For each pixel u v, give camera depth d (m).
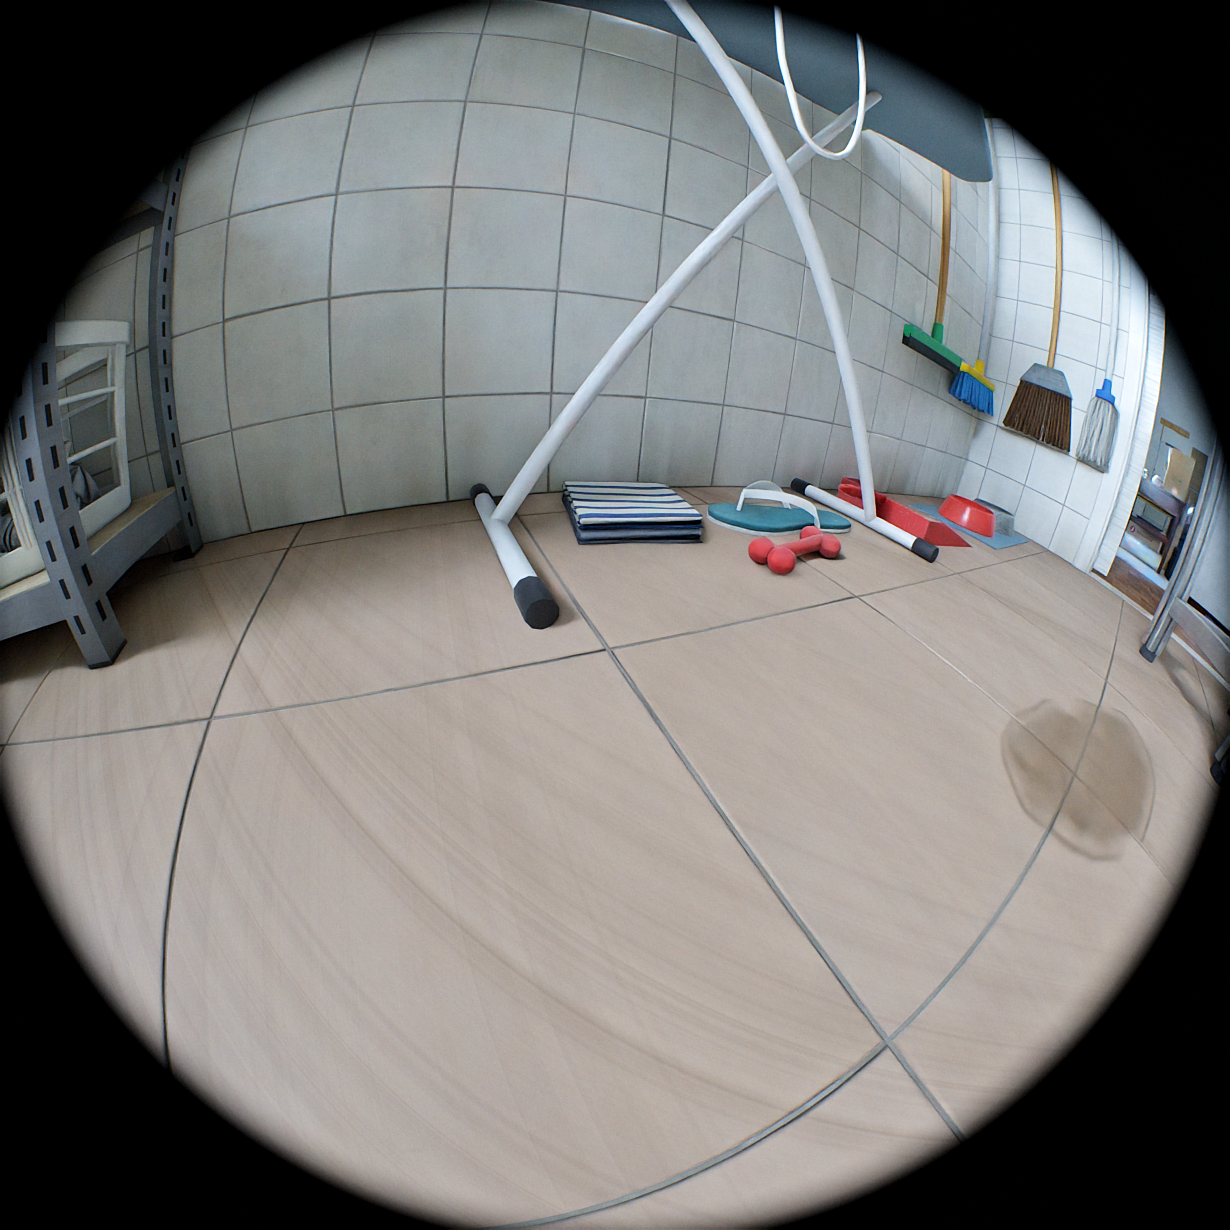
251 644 0.286
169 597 0.329
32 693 0.158
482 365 0.509
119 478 0.277
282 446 0.447
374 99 0.215
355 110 0.217
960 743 0.251
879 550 0.583
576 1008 0.124
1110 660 0.371
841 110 0.337
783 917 0.159
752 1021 0.118
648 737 0.255
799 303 0.617
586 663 0.310
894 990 0.118
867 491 0.618
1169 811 0.140
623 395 0.613
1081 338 0.562
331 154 0.249
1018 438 0.895
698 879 0.178
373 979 0.119
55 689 0.177
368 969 0.122
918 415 0.892
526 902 0.163
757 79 0.316
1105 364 0.522
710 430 0.701
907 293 0.674
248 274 0.300
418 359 0.470
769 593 0.425
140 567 0.382
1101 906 0.110
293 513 0.499
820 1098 0.083
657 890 0.173
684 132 0.377
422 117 0.263
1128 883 0.111
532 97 0.289
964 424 1.001
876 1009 0.113
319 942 0.125
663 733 0.259
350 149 0.256
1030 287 0.641
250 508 0.464
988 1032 0.082
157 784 0.159
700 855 0.189
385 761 0.218
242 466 0.431
